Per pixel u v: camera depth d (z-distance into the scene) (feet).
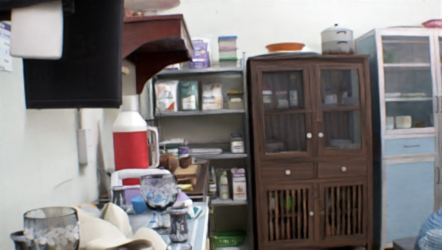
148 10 5.999
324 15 10.702
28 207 3.285
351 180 9.341
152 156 7.860
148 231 3.011
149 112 10.034
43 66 2.220
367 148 9.313
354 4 10.711
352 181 9.341
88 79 2.198
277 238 9.355
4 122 2.953
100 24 2.203
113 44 2.227
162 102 9.611
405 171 9.399
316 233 9.356
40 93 2.221
